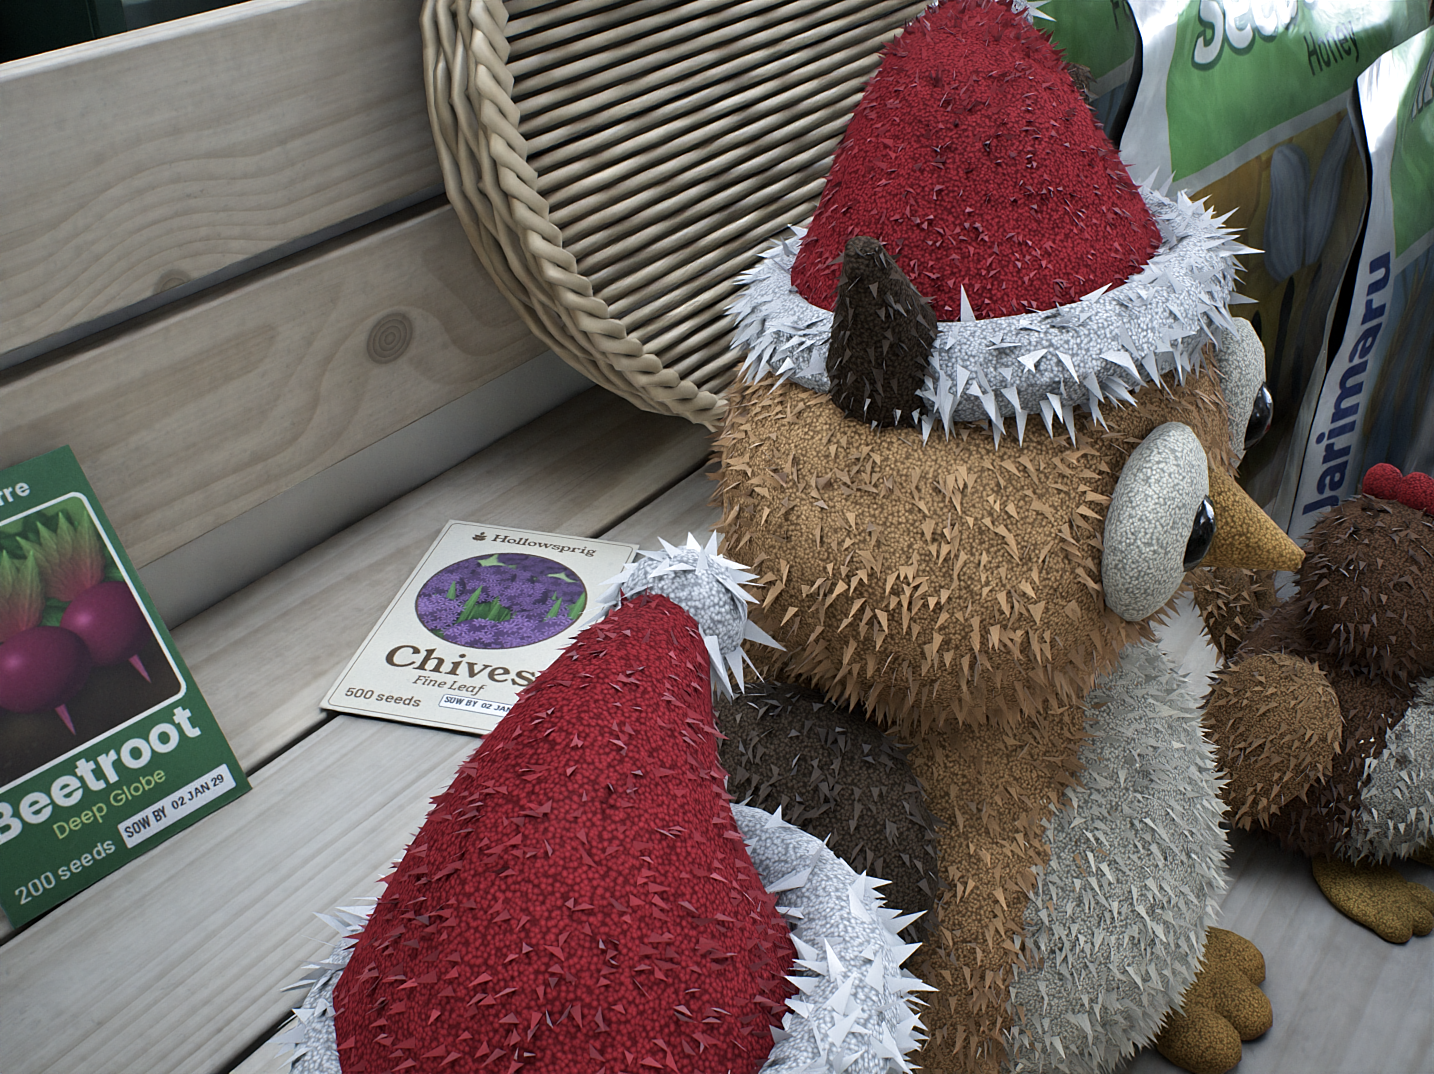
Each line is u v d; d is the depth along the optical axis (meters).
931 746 0.327
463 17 0.541
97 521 0.505
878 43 0.779
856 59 0.847
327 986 0.214
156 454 0.547
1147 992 0.356
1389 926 0.463
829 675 0.310
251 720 0.550
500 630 0.589
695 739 0.207
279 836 0.501
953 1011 0.344
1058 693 0.337
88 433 0.520
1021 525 0.286
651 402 0.632
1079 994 0.345
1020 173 0.292
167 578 0.594
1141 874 0.342
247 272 0.567
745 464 0.309
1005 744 0.330
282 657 0.581
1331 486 0.532
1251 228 0.557
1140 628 0.329
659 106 0.736
